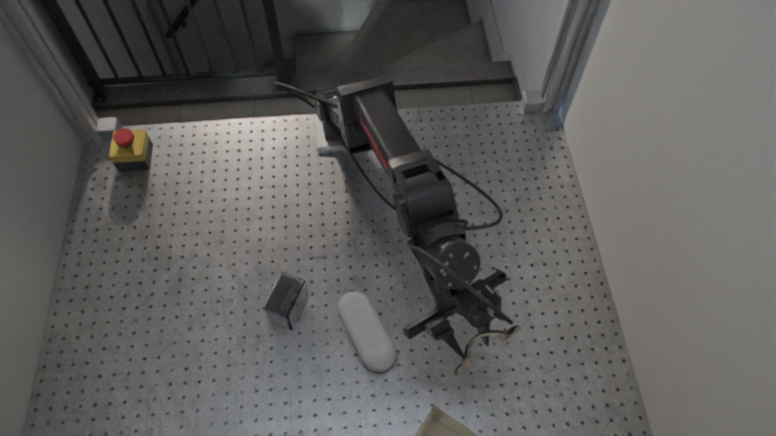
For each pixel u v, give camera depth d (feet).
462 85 8.566
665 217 3.130
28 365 3.548
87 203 4.218
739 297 2.560
